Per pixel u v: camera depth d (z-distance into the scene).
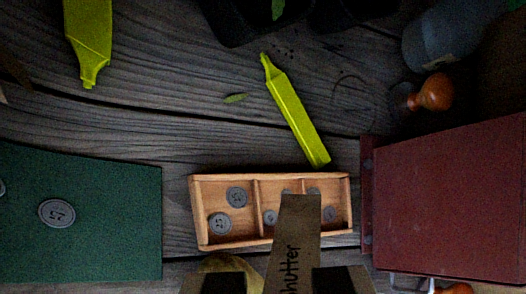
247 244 0.387
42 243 0.302
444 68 0.559
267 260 0.428
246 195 0.395
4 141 0.286
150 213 0.347
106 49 0.307
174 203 0.362
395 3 0.395
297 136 0.424
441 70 0.555
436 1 0.530
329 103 0.449
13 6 0.293
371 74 0.480
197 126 0.364
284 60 0.408
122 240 0.336
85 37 0.300
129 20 0.323
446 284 0.627
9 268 0.294
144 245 0.347
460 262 0.399
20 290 0.302
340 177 0.457
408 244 0.457
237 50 0.377
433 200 0.418
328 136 0.454
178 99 0.351
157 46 0.336
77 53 0.300
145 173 0.340
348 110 0.467
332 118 0.454
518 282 0.349
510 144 0.338
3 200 0.288
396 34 0.496
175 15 0.342
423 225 0.434
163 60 0.340
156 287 0.362
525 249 0.346
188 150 0.363
